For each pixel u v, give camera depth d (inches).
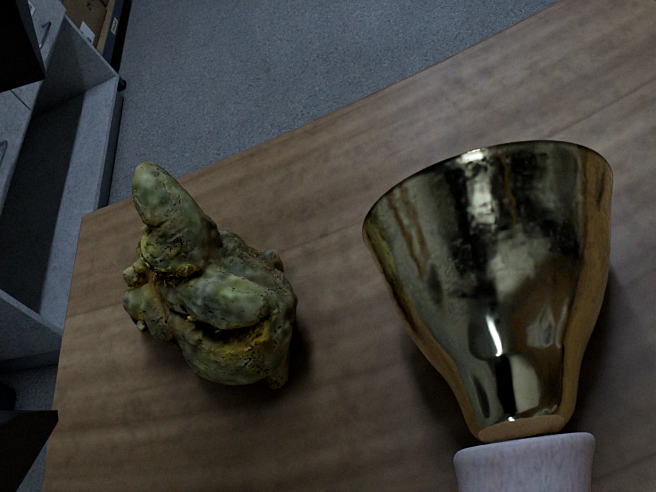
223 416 4.62
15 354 47.70
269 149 7.10
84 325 6.36
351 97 57.05
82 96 78.83
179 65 79.11
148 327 5.15
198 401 4.87
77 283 6.99
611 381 3.10
